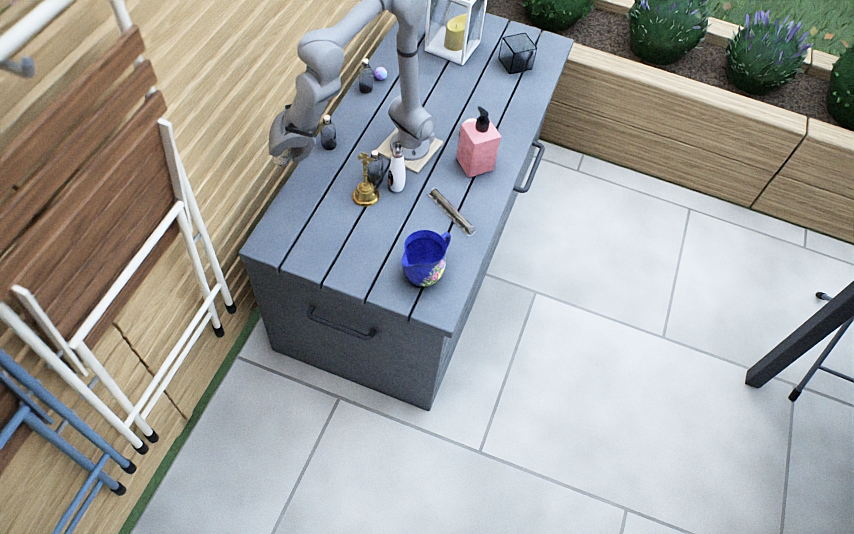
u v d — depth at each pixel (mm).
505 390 1975
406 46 1385
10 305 999
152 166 1110
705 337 2132
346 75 2027
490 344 2054
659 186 2470
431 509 1771
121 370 1374
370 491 1783
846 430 1995
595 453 1893
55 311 1009
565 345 2074
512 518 1776
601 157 2510
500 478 1832
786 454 1938
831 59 2334
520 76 1918
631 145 2410
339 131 1728
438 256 1492
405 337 1568
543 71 1924
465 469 1837
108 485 1411
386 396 1933
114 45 913
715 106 2150
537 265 2229
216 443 1816
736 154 2272
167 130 1069
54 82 929
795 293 2258
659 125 2293
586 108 2349
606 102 2296
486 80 1882
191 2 1168
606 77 2213
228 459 1796
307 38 1199
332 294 1523
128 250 1158
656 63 2292
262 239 1526
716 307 2199
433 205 1622
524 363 2028
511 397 1965
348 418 1888
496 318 2105
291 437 1844
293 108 1327
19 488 1174
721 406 2005
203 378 1805
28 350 1074
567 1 2207
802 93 2286
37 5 854
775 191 2338
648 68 2213
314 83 1240
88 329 1090
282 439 1839
